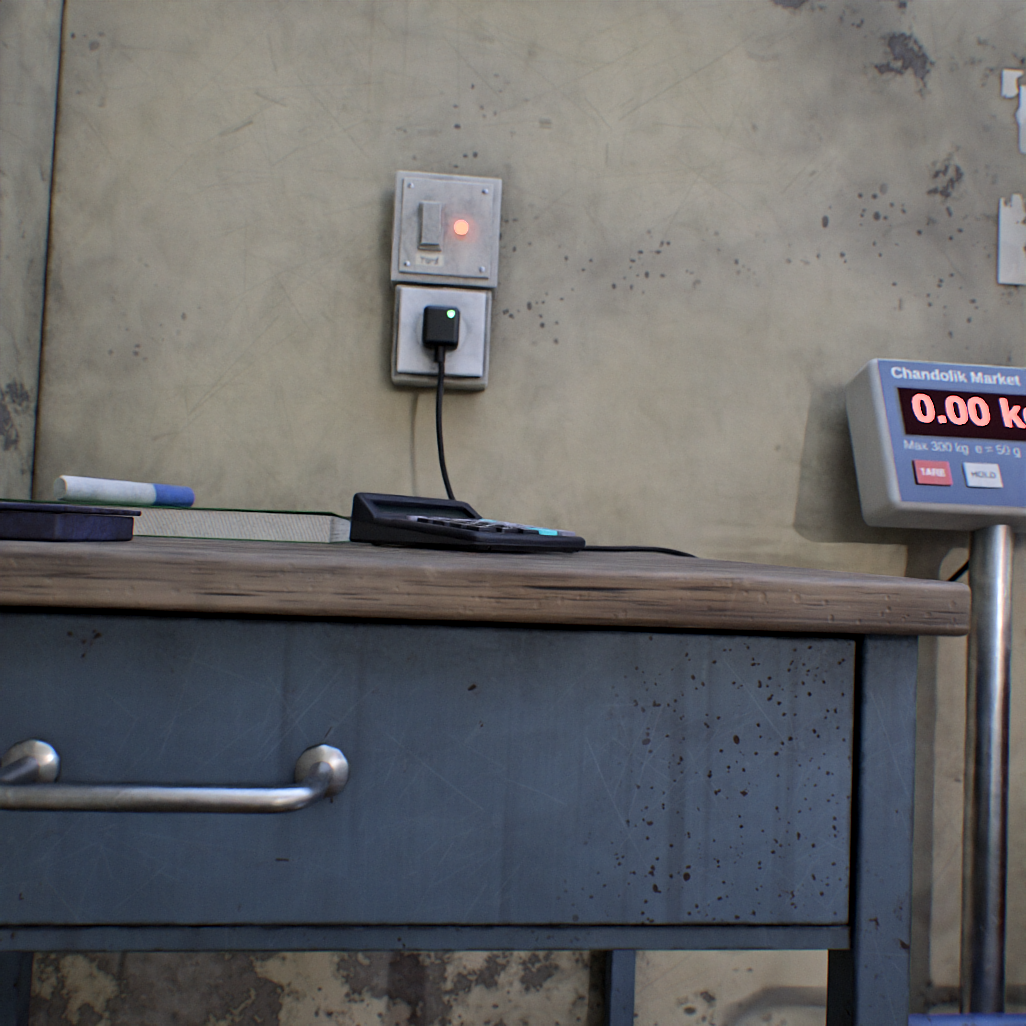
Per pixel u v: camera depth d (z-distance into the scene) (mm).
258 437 773
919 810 821
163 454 765
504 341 798
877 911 319
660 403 810
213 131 779
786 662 319
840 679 321
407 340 744
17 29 699
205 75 780
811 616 300
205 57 781
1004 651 736
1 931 293
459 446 791
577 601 292
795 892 316
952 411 738
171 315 770
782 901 316
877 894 319
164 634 298
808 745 319
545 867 308
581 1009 783
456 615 289
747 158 827
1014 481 719
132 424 763
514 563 312
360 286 787
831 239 833
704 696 316
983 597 744
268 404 775
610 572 295
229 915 297
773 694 318
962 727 828
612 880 310
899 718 323
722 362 818
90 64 771
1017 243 850
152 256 770
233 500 769
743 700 317
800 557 818
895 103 844
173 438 766
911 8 849
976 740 742
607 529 801
